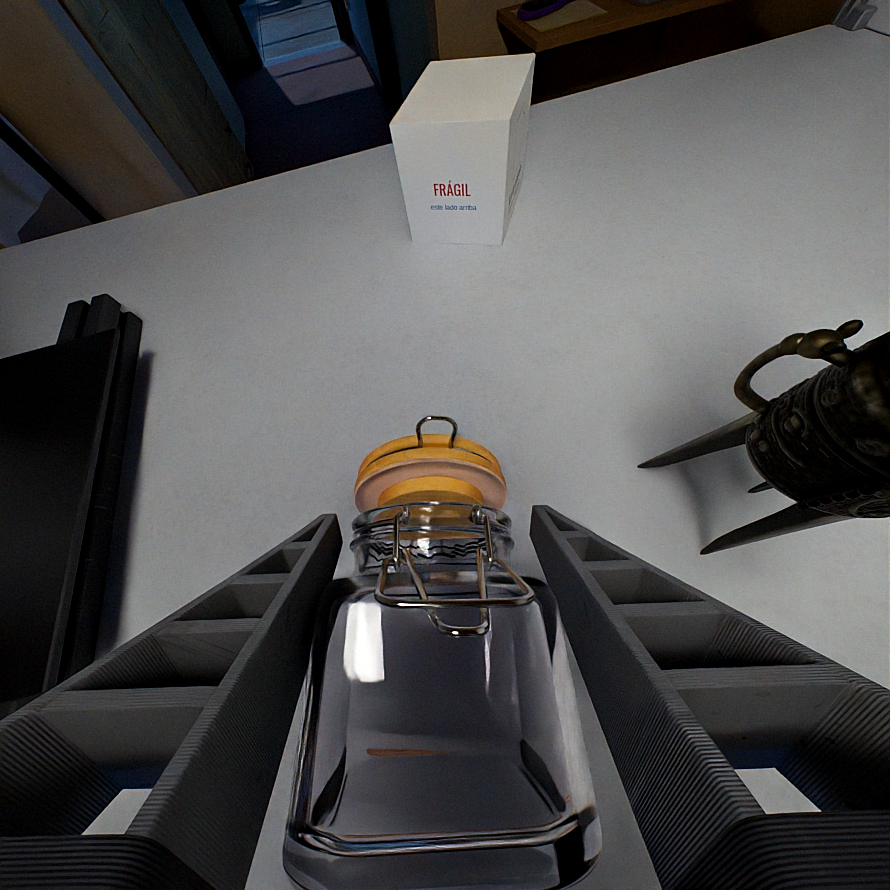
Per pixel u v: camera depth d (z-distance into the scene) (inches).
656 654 2.33
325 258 14.75
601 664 2.26
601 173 14.96
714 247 12.23
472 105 10.56
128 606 9.18
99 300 12.79
